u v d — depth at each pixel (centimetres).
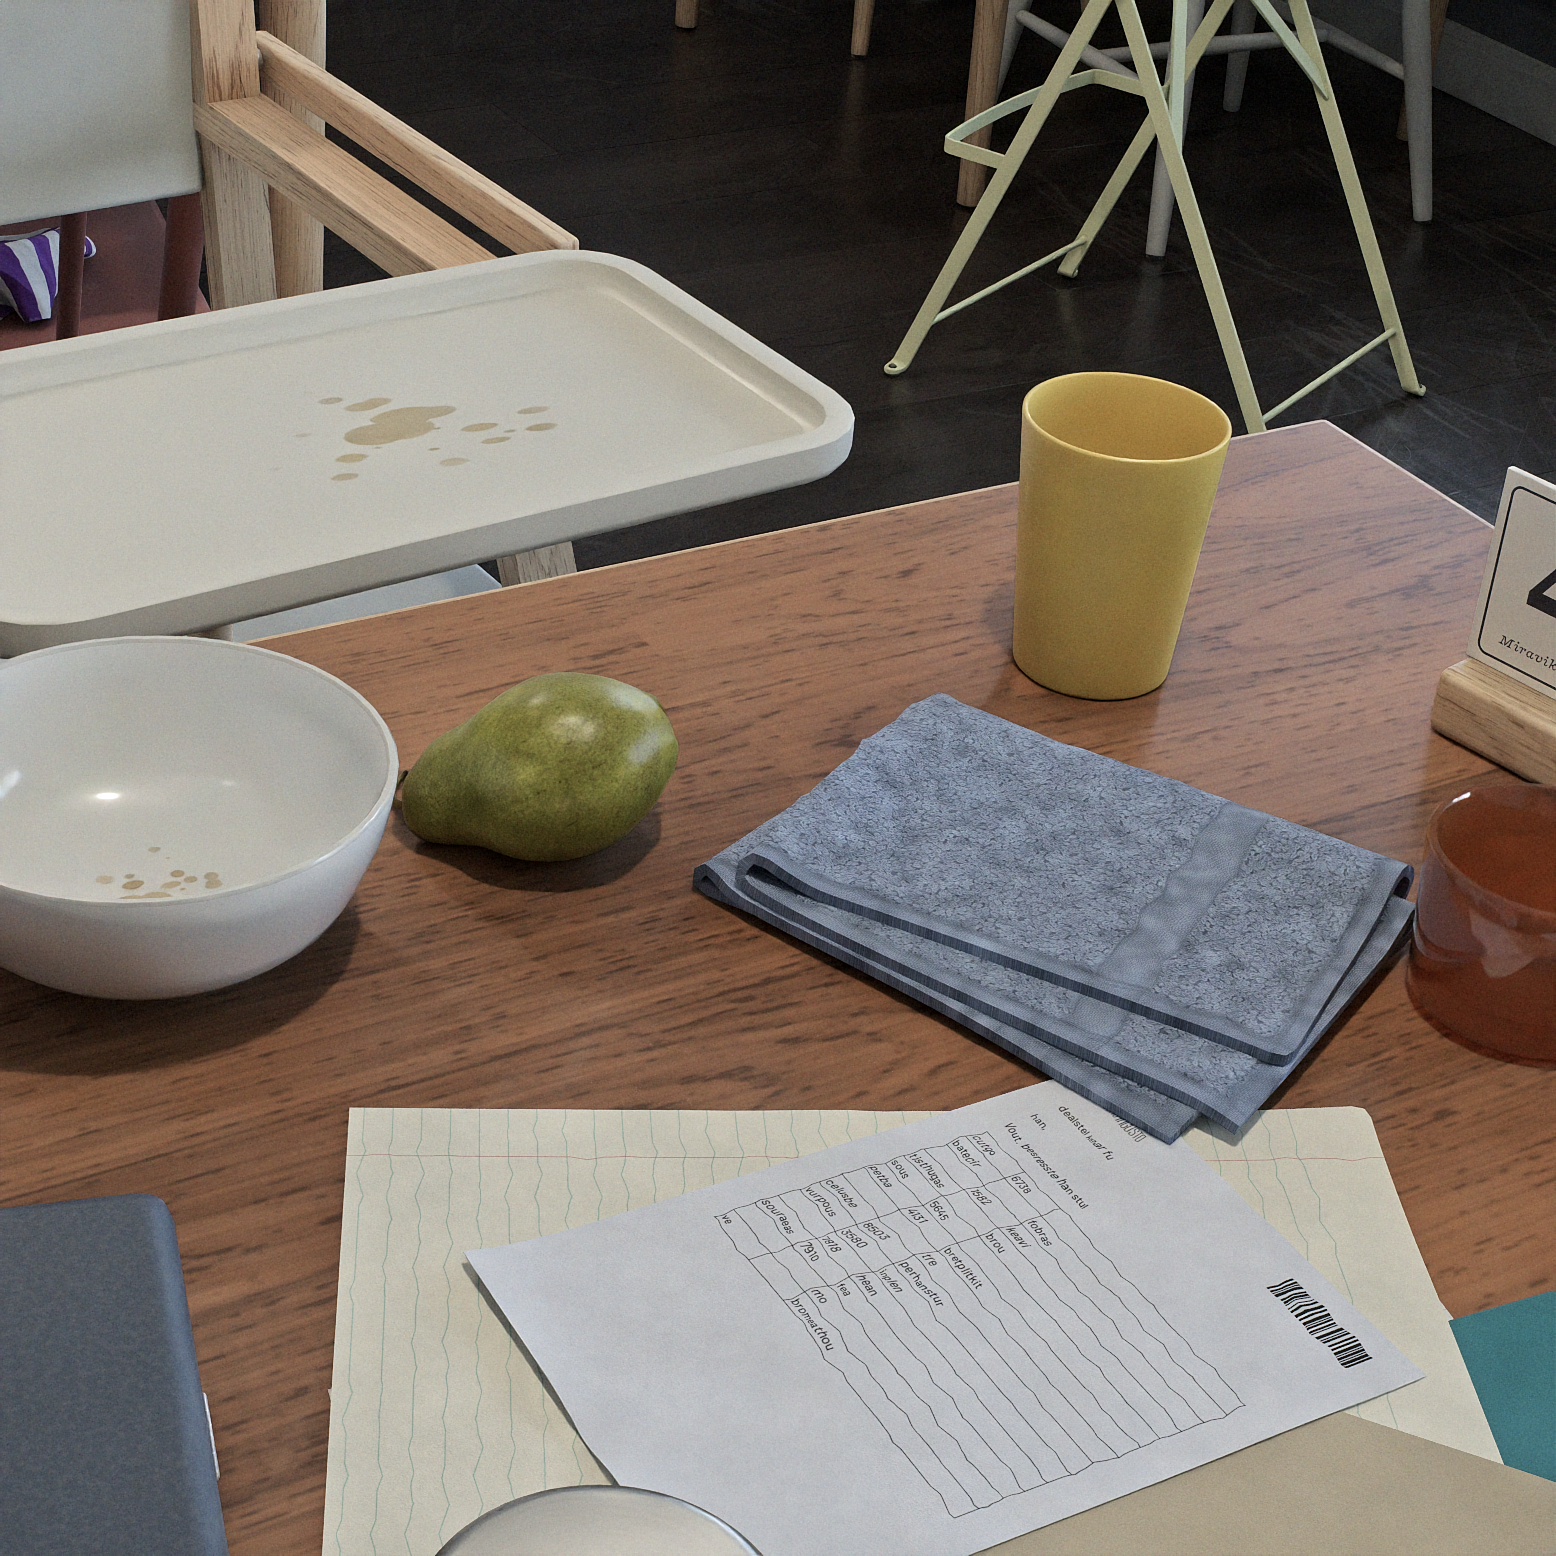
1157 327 325.3
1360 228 309.2
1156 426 106.6
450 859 94.4
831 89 384.9
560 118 367.9
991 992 88.3
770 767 100.6
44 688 91.7
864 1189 81.7
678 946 91.3
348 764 90.9
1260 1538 71.6
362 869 85.7
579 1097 84.6
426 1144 82.1
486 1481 71.4
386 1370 74.4
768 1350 75.8
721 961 90.8
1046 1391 75.3
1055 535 102.8
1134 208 356.1
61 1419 67.2
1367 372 319.2
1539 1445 75.1
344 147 353.9
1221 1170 83.8
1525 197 370.4
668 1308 77.0
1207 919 91.8
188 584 108.0
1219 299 285.0
